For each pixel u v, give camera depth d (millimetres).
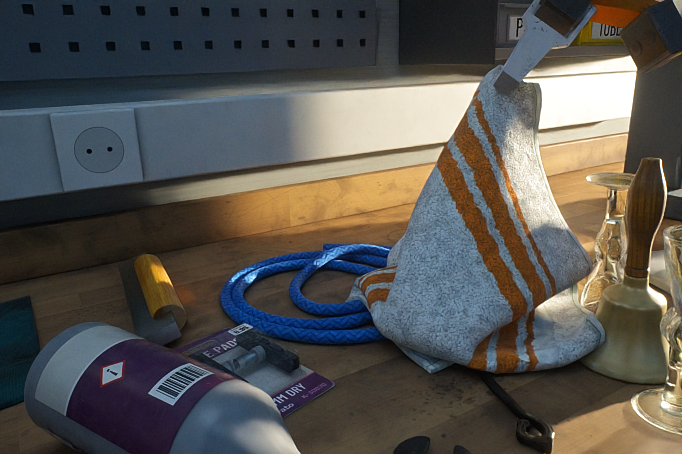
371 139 788
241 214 745
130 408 283
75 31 596
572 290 528
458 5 707
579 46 752
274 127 705
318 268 615
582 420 364
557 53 732
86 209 661
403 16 803
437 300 419
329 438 354
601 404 380
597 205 859
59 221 638
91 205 663
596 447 339
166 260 675
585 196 913
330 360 444
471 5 688
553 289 444
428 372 423
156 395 283
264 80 738
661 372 401
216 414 269
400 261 443
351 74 806
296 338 468
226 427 266
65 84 617
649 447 338
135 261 606
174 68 659
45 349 327
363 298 493
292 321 487
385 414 376
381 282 489
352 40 775
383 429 361
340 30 761
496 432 355
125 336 334
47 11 578
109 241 663
